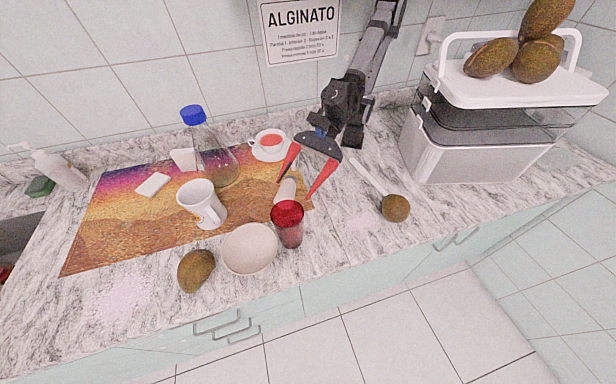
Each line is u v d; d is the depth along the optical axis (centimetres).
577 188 65.1
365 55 56.8
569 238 87.0
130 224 61.5
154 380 108.3
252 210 63.3
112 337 44.3
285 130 88.1
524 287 108.8
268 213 62.5
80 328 45.5
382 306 126.4
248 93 75.5
